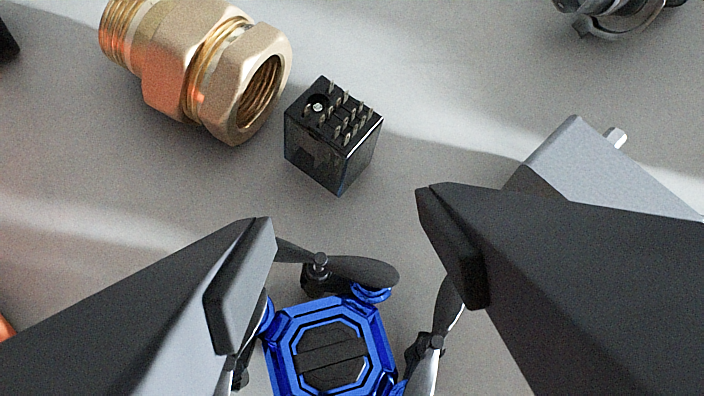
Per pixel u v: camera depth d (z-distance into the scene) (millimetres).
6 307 204
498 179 245
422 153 246
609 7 247
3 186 221
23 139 230
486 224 52
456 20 276
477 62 268
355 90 255
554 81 268
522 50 273
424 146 247
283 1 270
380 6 275
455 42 271
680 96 272
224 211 227
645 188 203
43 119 234
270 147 240
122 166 230
